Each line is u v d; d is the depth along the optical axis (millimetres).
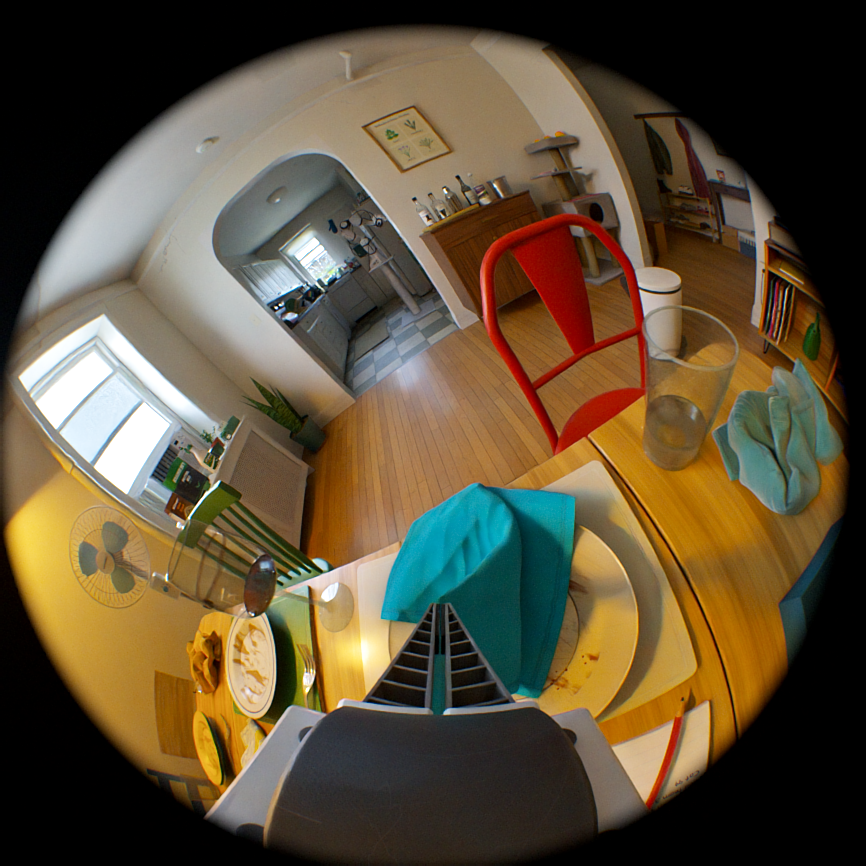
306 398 2263
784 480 54
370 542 1315
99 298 589
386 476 1547
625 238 1209
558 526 176
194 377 1507
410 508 1307
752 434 95
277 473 1691
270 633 267
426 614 117
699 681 54
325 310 3477
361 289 4070
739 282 616
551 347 1410
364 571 280
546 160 1050
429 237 1352
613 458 205
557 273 382
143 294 1048
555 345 1401
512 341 1650
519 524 197
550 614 154
